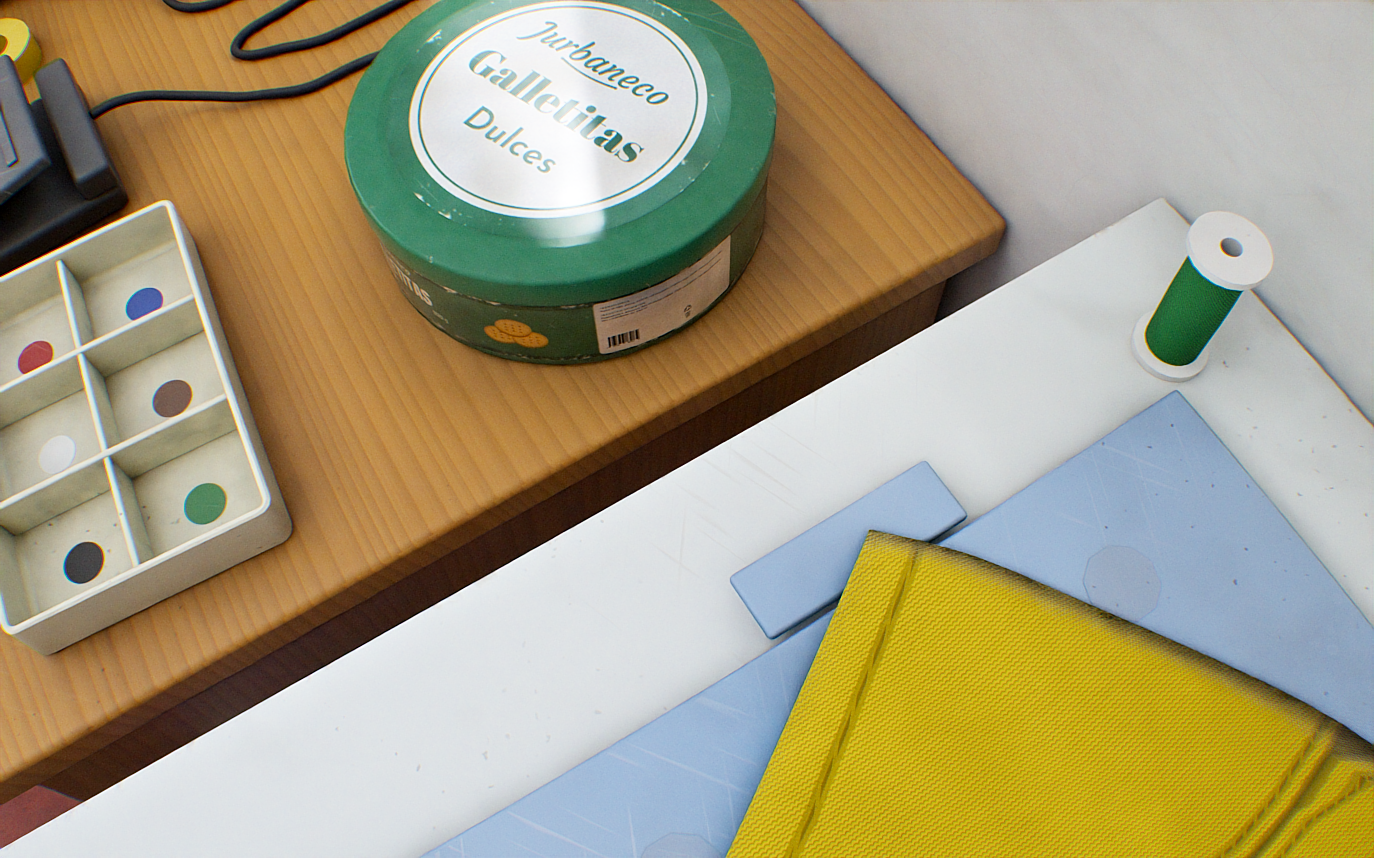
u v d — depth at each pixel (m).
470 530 0.444
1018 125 0.466
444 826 0.300
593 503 0.519
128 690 0.399
